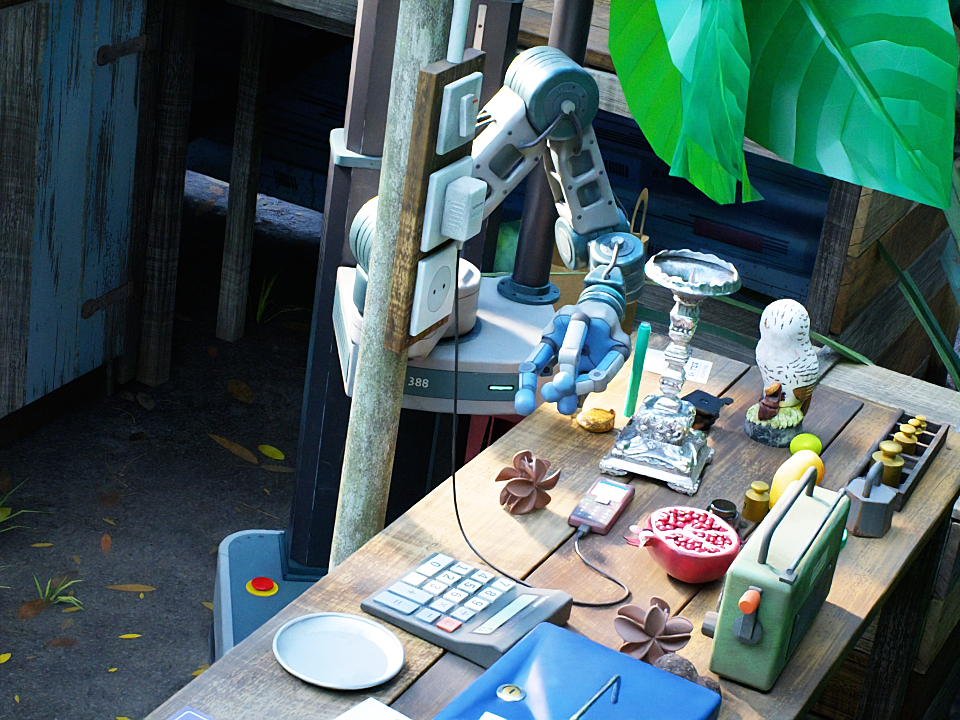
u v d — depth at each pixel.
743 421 2.649
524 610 2.113
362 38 2.841
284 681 1.994
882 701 2.792
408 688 2.023
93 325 4.005
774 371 2.563
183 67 3.965
